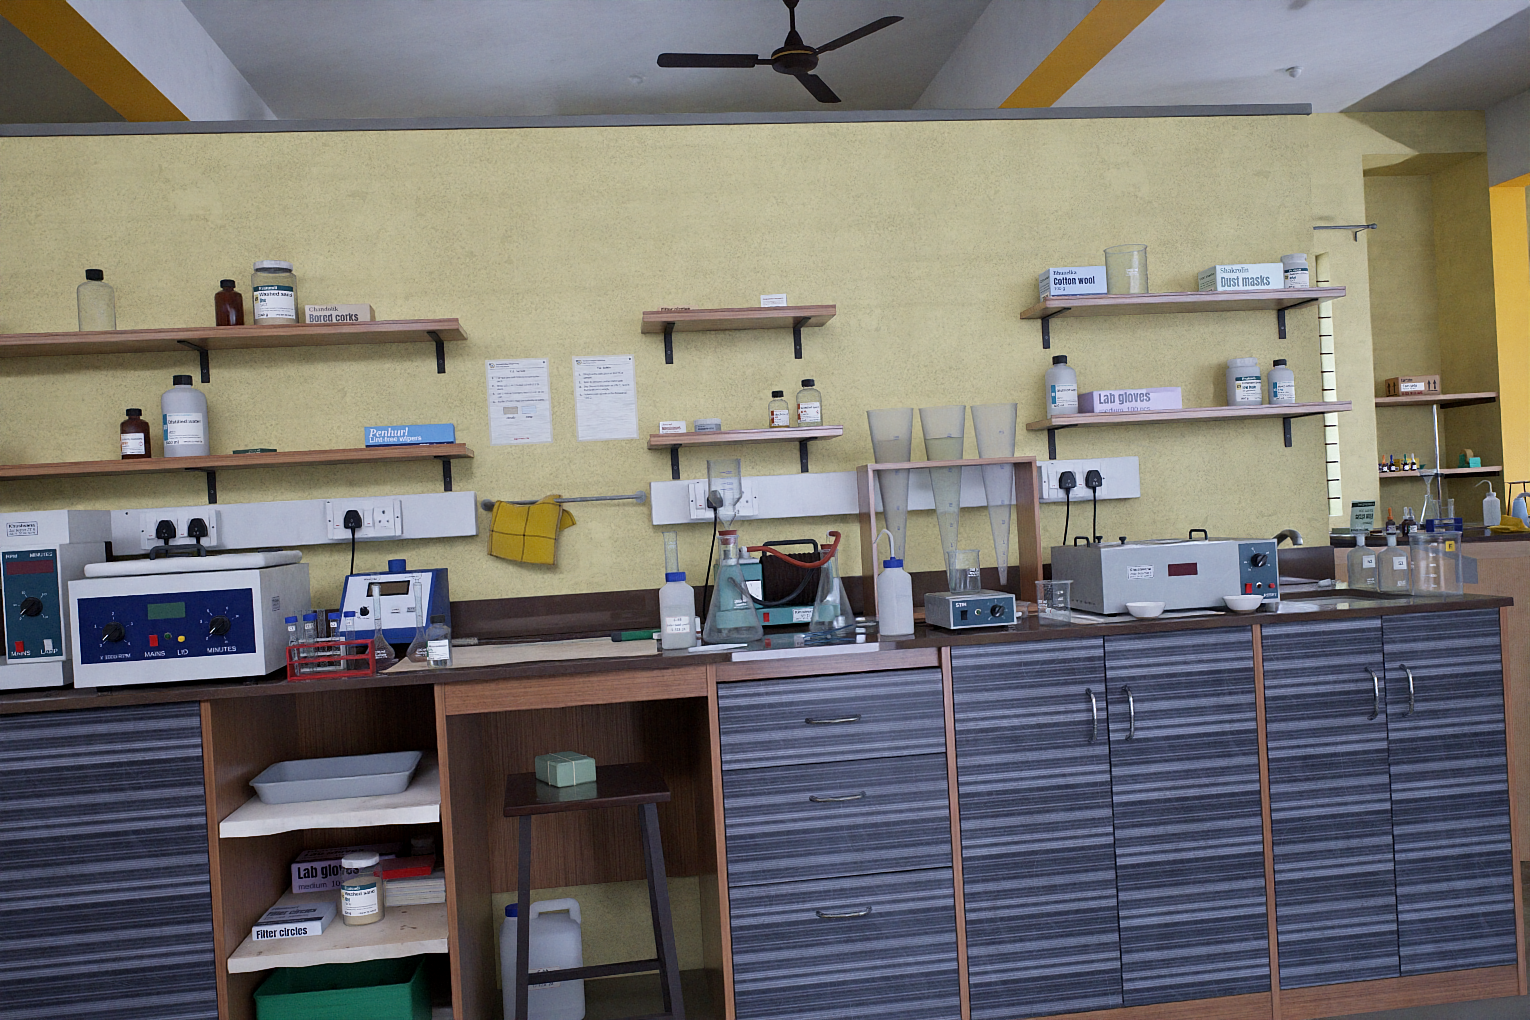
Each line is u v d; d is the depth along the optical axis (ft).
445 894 9.045
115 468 9.476
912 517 10.924
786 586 9.904
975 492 10.725
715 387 10.707
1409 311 28.143
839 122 10.830
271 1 17.694
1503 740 9.200
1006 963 8.726
